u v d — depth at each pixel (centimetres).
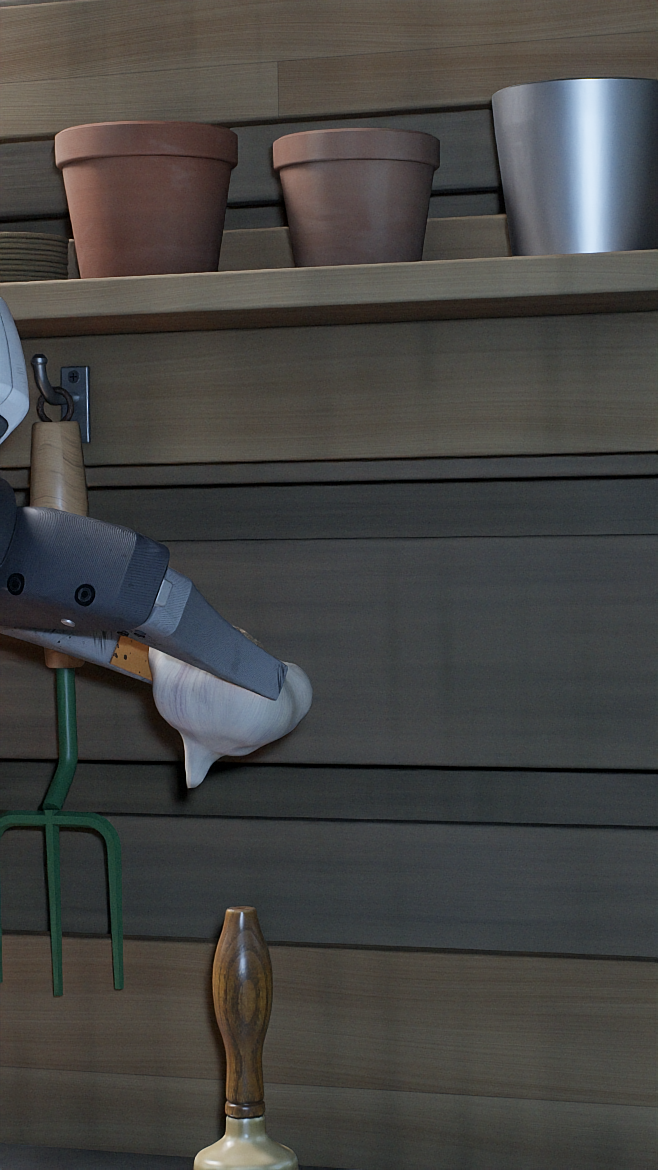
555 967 131.3
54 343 139.8
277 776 156.3
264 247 138.5
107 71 141.3
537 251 123.2
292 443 135.4
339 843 143.1
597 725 138.0
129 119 141.0
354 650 142.5
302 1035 136.0
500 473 139.5
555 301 122.6
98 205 130.3
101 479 147.4
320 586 143.1
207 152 130.2
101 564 99.7
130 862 147.4
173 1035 138.5
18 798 162.2
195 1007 138.1
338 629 142.8
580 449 130.2
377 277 121.9
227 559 144.9
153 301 125.8
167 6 140.0
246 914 114.5
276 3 137.9
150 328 135.4
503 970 132.2
